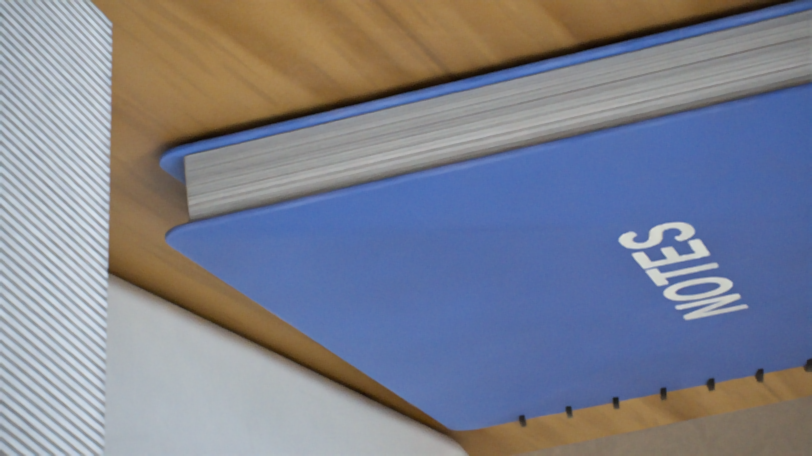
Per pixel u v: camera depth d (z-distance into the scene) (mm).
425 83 254
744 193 268
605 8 240
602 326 316
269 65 244
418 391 338
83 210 67
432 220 264
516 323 309
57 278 64
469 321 305
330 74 248
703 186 264
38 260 64
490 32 243
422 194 255
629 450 1013
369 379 373
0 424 59
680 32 244
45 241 65
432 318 302
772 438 992
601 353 330
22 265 63
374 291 287
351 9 233
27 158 66
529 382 341
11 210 64
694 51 244
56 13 71
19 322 62
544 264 285
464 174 250
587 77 247
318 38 239
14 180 64
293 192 254
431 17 237
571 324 313
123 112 252
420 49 245
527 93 249
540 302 301
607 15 242
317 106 257
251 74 246
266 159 257
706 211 273
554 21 242
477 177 251
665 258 289
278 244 265
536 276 290
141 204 280
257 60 242
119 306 294
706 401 416
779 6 242
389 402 389
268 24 234
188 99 250
